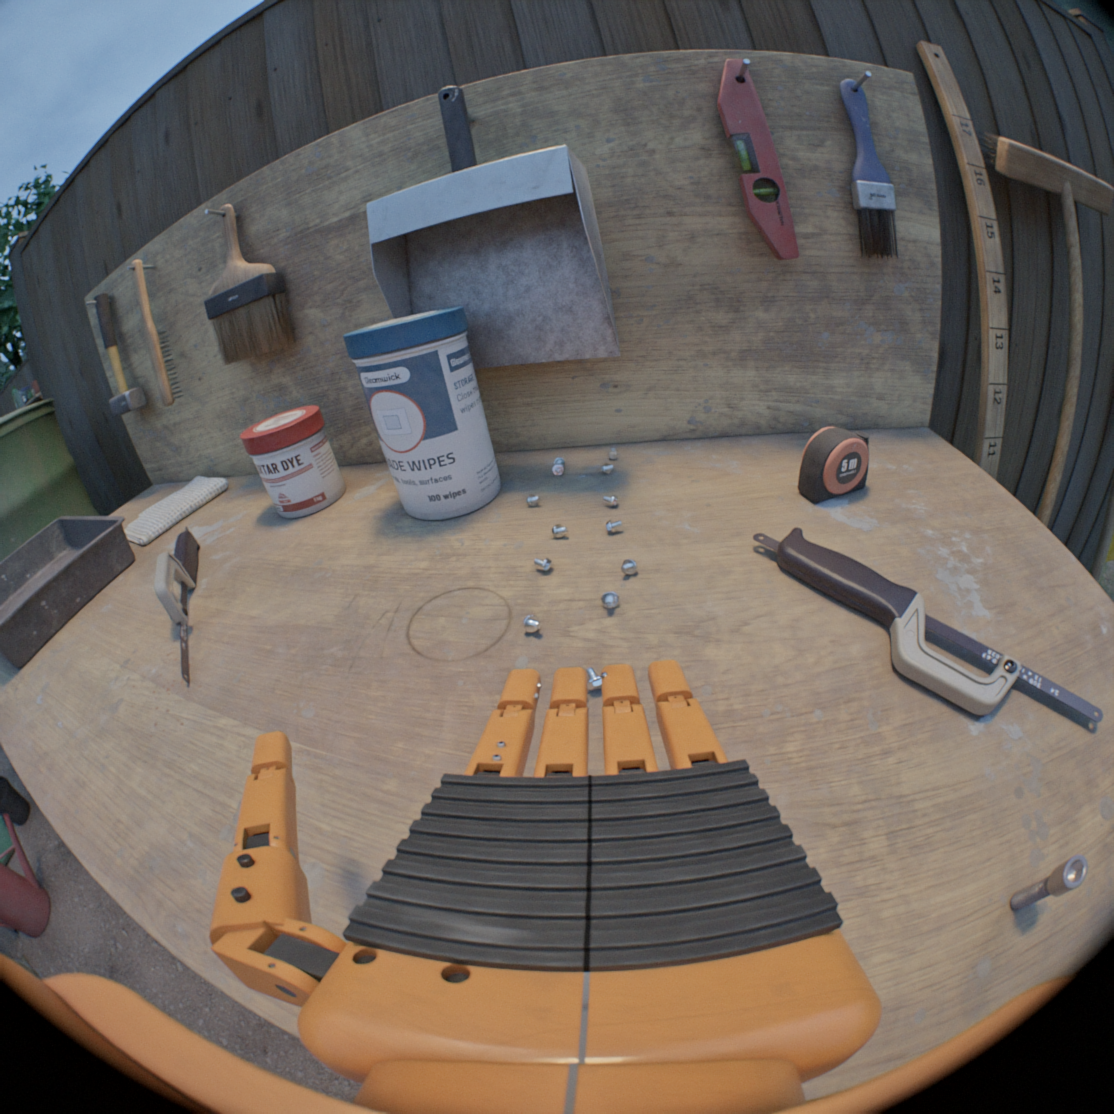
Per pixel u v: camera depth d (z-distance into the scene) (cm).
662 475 47.5
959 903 6.3
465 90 37.6
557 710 14.6
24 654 27.7
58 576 35.2
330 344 57.2
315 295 53.8
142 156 51.0
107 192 55.4
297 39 39.5
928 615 21.4
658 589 31.7
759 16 30.5
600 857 5.7
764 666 23.4
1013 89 20.5
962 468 36.2
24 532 54.5
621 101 36.1
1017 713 13.3
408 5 36.4
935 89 27.1
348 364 58.3
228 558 45.9
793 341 46.0
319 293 53.6
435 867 5.5
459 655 28.9
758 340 46.9
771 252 41.6
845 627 24.1
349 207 46.9
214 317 52.9
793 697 20.9
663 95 34.8
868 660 21.3
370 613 34.2
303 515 52.6
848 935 8.0
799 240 40.0
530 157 33.6
